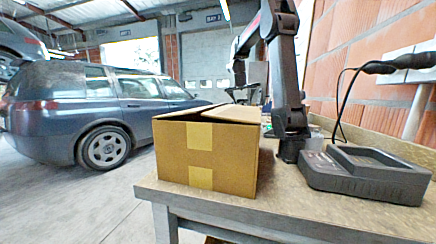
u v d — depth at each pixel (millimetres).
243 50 594
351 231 192
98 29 7628
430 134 334
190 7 6009
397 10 426
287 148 364
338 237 199
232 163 241
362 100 541
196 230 349
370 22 523
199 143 253
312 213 215
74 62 1760
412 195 217
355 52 591
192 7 5979
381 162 279
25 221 1224
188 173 277
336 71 718
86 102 1704
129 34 6753
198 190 270
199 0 5499
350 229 192
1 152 2775
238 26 5683
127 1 5712
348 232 193
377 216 208
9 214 1300
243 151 230
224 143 238
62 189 1641
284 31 366
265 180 299
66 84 1598
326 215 211
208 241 664
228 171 247
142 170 2037
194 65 6384
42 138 1450
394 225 194
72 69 1698
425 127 345
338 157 283
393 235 181
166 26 6625
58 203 1426
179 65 6429
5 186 1711
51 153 1512
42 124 1426
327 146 331
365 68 385
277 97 386
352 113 589
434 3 340
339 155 280
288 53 370
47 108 1444
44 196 1530
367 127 513
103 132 1882
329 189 255
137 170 2039
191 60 6411
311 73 1011
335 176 247
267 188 273
